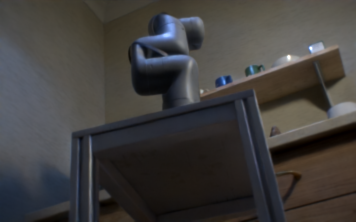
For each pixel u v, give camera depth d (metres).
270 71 1.930
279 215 0.697
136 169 1.004
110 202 1.491
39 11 2.227
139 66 1.160
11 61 1.890
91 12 2.794
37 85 2.008
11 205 1.620
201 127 0.819
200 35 1.423
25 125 1.839
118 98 2.535
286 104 2.065
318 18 2.215
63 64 2.277
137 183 1.061
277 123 2.039
